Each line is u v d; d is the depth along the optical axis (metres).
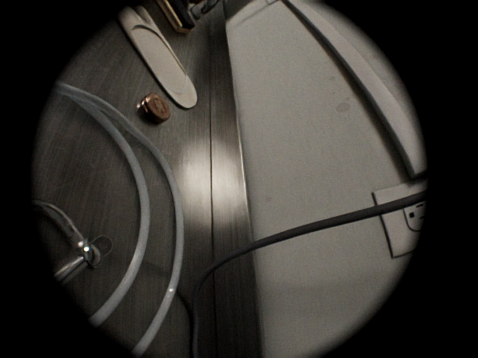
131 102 0.187
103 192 0.137
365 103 0.210
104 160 0.145
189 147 0.259
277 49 0.344
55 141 0.112
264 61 0.351
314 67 0.276
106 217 0.134
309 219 0.203
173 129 0.239
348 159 0.201
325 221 0.112
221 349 0.181
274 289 0.196
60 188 0.109
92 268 0.102
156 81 0.235
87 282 0.106
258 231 0.232
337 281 0.165
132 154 0.162
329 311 0.158
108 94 0.163
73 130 0.127
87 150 0.134
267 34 0.384
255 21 0.439
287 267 0.197
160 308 0.142
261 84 0.330
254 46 0.392
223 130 0.311
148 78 0.222
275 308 0.187
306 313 0.169
